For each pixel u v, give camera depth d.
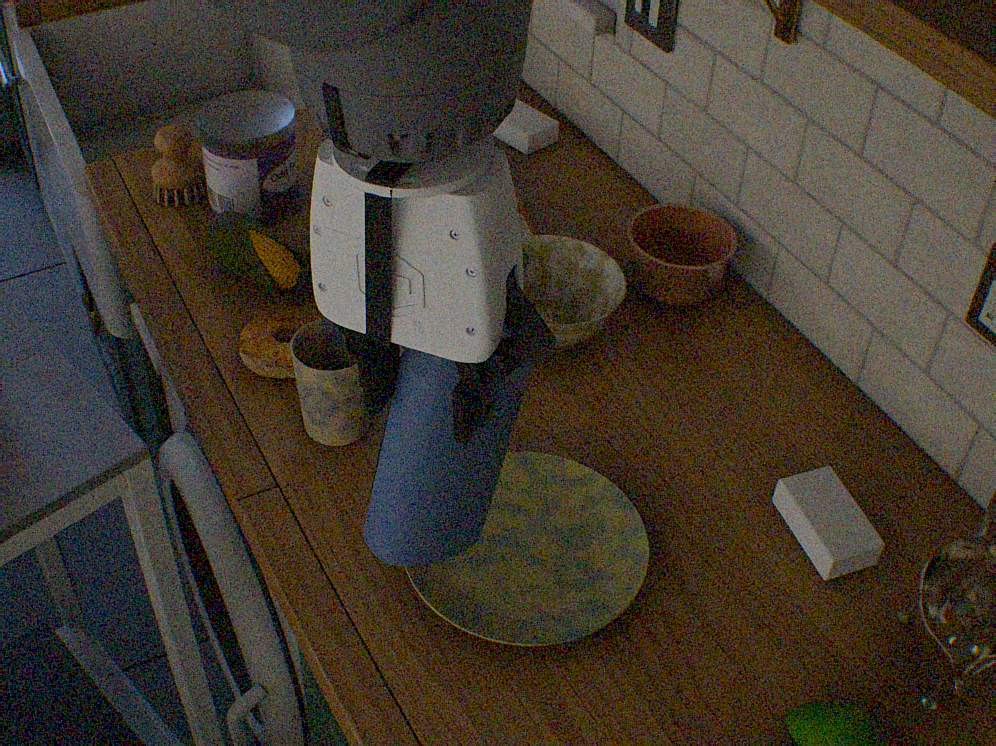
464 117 0.471
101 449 1.008
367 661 0.901
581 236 1.333
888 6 0.661
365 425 1.079
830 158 1.089
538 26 1.518
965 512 1.033
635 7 1.278
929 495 1.049
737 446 1.090
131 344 1.658
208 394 1.120
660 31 1.258
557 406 1.124
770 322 1.230
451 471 0.662
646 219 1.262
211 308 1.217
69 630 1.710
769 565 0.984
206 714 1.310
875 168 1.039
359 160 0.520
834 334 1.165
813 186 1.125
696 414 1.121
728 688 0.891
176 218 1.337
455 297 0.541
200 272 1.262
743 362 1.180
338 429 1.056
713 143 1.254
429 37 0.435
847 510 0.993
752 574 0.977
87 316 2.418
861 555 0.963
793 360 1.185
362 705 0.871
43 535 0.976
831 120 1.071
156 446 1.766
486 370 0.592
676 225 1.277
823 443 1.096
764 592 0.962
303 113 1.523
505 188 0.527
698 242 1.278
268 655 1.287
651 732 0.860
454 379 0.622
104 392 2.417
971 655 0.885
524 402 1.126
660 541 1.002
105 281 1.540
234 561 1.289
